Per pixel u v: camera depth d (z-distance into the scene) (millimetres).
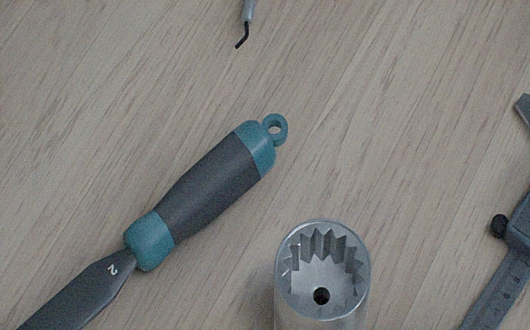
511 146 767
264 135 740
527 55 796
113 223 745
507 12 810
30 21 808
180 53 797
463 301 723
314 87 785
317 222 687
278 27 805
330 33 803
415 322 717
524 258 729
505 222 736
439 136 770
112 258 721
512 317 719
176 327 716
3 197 752
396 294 725
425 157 764
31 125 774
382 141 769
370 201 751
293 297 668
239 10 811
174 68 792
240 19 808
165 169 761
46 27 805
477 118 776
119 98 782
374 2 813
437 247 738
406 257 735
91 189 755
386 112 778
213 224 745
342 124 774
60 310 708
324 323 662
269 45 799
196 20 807
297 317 666
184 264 733
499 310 715
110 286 714
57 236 741
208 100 781
